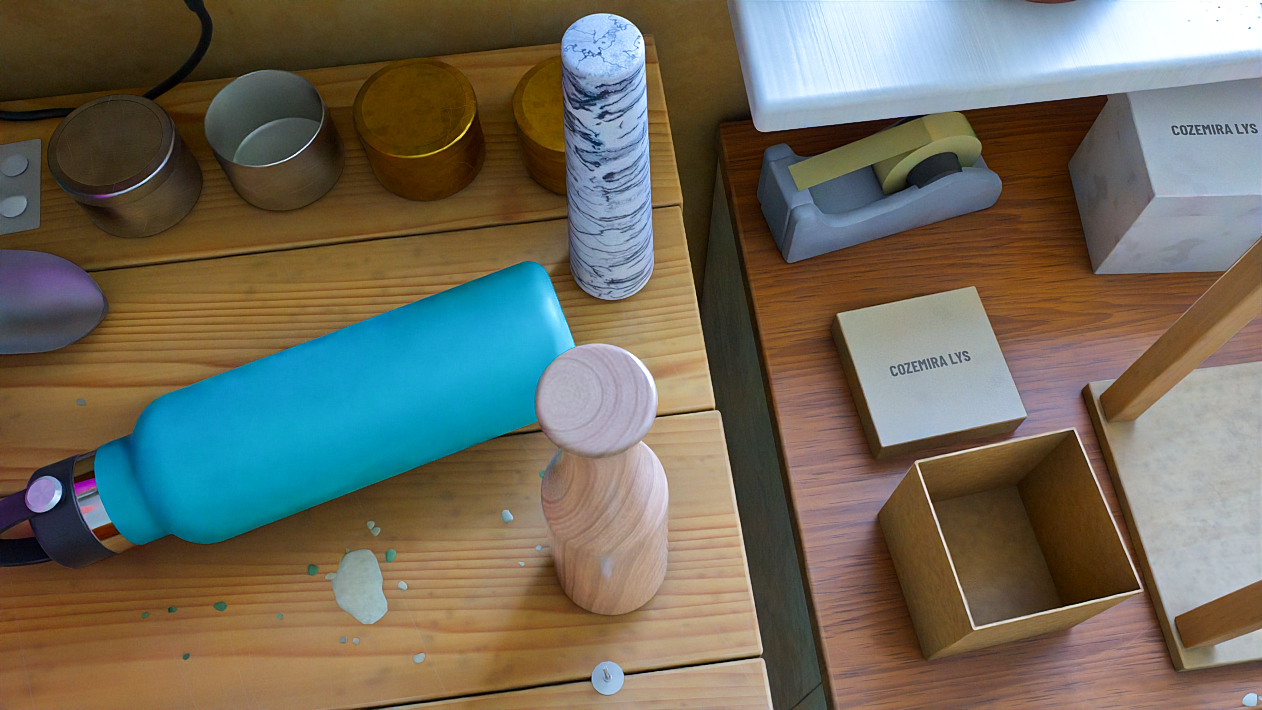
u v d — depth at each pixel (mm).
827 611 600
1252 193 604
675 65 708
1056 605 600
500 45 669
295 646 496
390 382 465
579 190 485
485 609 503
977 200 693
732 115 765
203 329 566
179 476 459
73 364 558
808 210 646
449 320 473
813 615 605
